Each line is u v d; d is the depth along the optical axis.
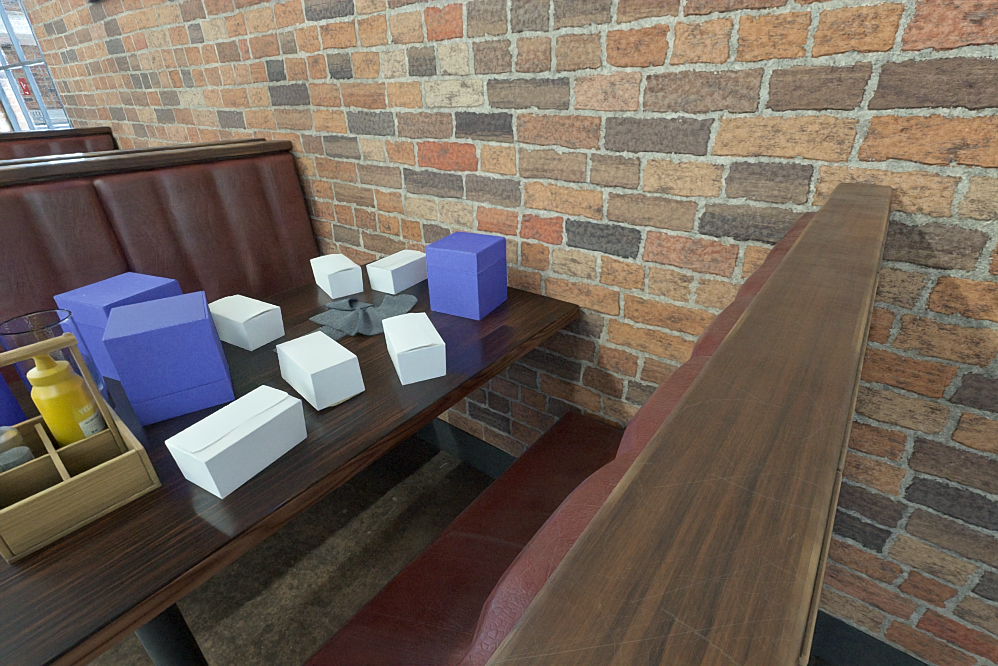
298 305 1.228
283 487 0.663
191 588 0.561
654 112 0.923
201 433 0.655
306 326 1.117
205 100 1.961
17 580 0.543
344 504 1.615
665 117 0.914
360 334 1.074
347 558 1.428
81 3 2.347
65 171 1.247
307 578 1.372
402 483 1.696
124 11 2.103
